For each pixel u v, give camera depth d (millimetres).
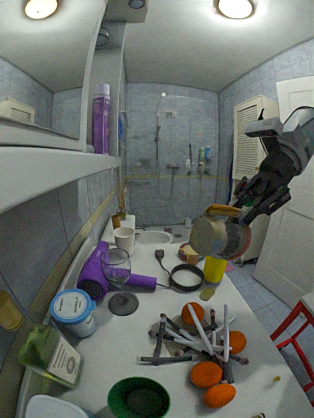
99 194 795
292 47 485
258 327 224
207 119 2299
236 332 201
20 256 186
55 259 309
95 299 312
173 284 386
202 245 242
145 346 217
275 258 1133
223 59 1159
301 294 795
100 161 205
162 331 233
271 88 1040
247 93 1455
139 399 106
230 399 78
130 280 360
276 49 643
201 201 2747
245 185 305
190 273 437
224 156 2337
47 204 294
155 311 305
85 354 180
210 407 75
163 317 269
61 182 93
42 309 209
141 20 289
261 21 373
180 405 95
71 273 357
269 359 140
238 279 1399
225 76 1555
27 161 54
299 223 902
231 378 123
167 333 248
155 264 482
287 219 1019
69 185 418
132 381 106
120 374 153
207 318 278
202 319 252
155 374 158
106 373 150
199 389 122
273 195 210
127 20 282
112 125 431
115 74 373
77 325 194
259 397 70
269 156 242
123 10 220
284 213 1051
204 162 2532
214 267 365
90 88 378
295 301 836
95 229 696
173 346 216
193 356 187
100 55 336
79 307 216
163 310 308
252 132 238
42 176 69
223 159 2379
